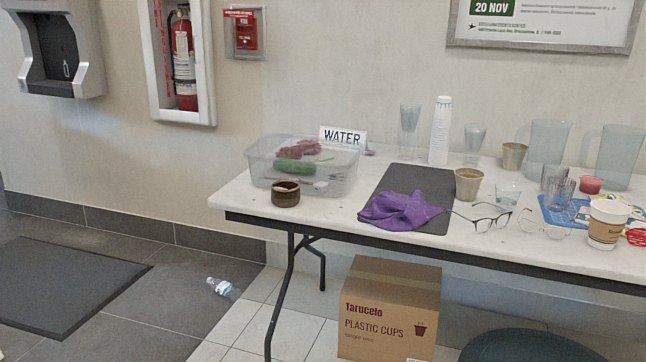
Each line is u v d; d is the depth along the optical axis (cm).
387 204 138.9
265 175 168.4
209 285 233.7
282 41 206.2
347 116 208.7
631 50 164.5
